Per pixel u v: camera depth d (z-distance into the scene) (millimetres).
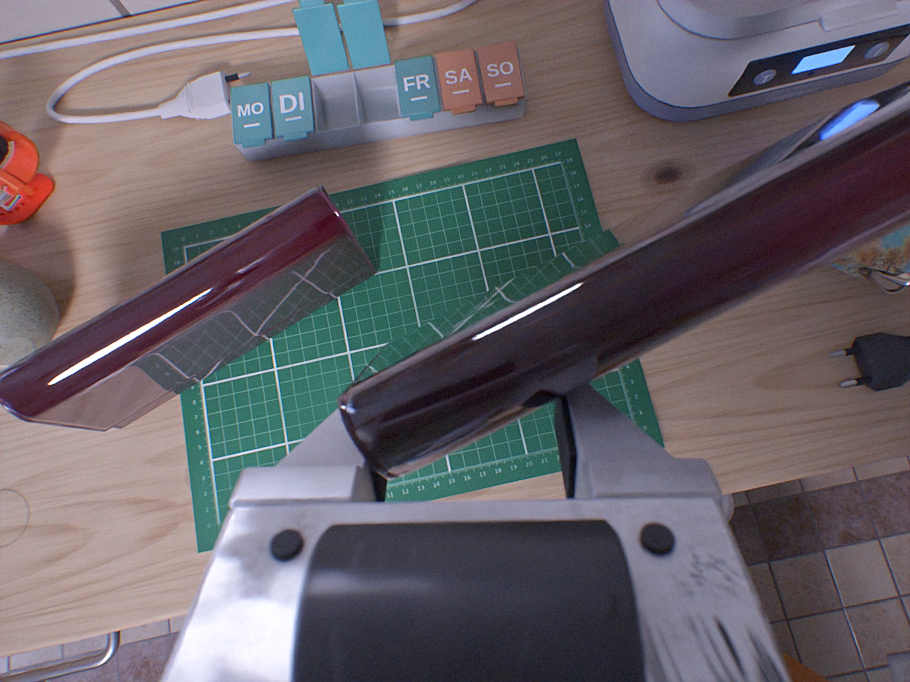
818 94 439
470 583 90
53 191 457
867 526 1177
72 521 405
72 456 414
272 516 122
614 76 451
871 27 361
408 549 96
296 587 109
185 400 415
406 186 439
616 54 442
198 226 441
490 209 431
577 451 152
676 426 397
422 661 85
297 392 412
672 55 367
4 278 390
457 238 428
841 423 391
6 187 433
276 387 413
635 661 84
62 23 487
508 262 423
